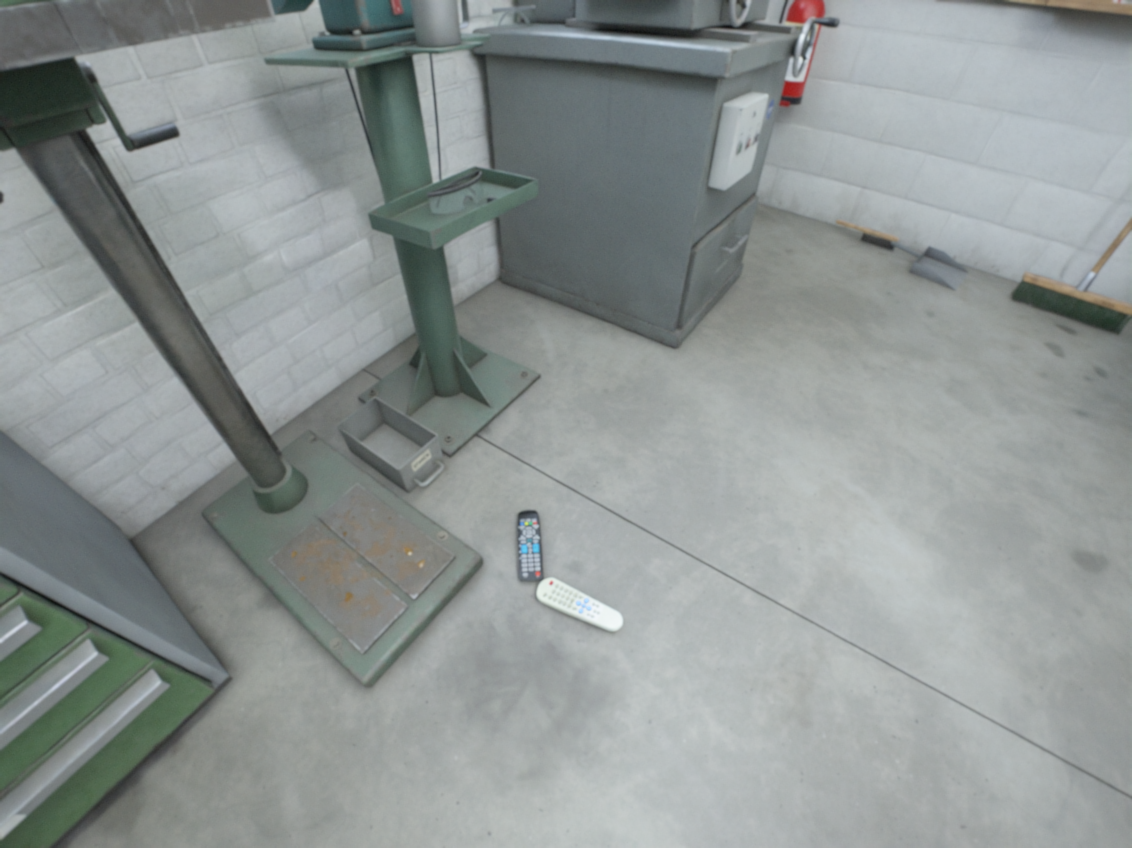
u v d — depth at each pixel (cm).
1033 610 91.2
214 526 103.4
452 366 128.2
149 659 62.7
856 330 159.4
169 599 88.4
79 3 26.1
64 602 51.6
